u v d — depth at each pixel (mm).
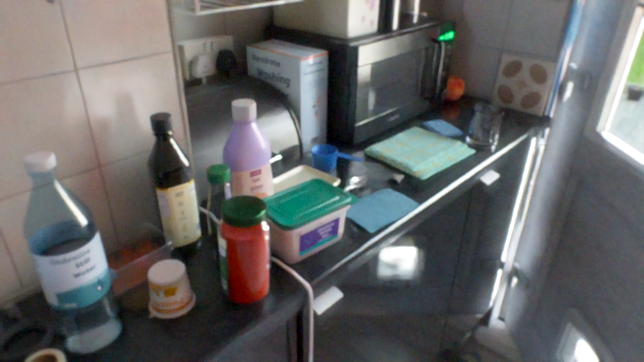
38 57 622
